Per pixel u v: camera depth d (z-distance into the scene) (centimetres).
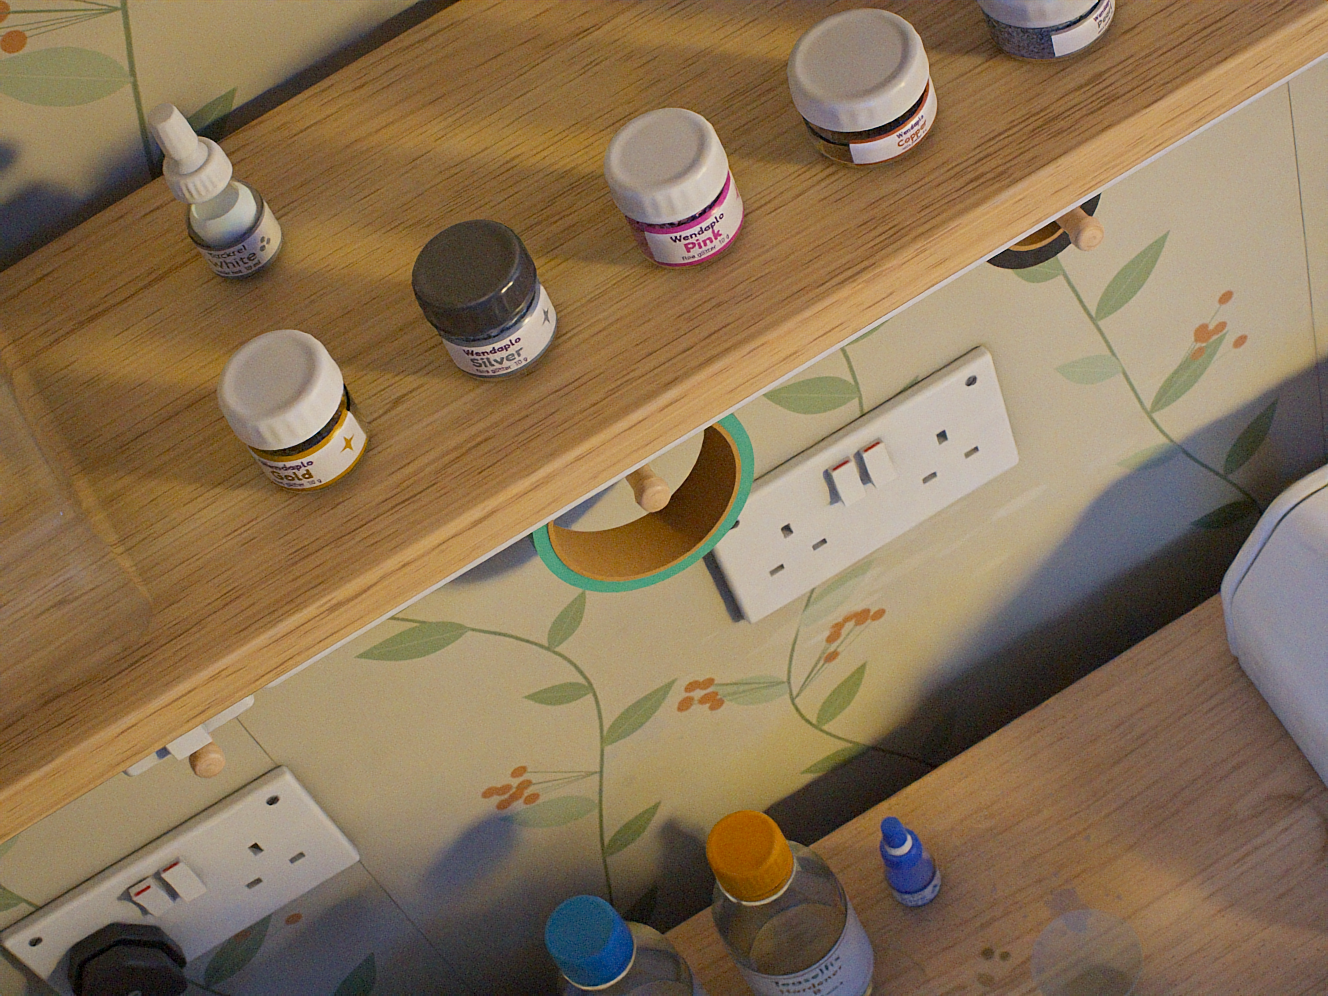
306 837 109.2
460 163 76.2
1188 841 115.5
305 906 114.4
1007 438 112.3
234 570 69.9
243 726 103.4
